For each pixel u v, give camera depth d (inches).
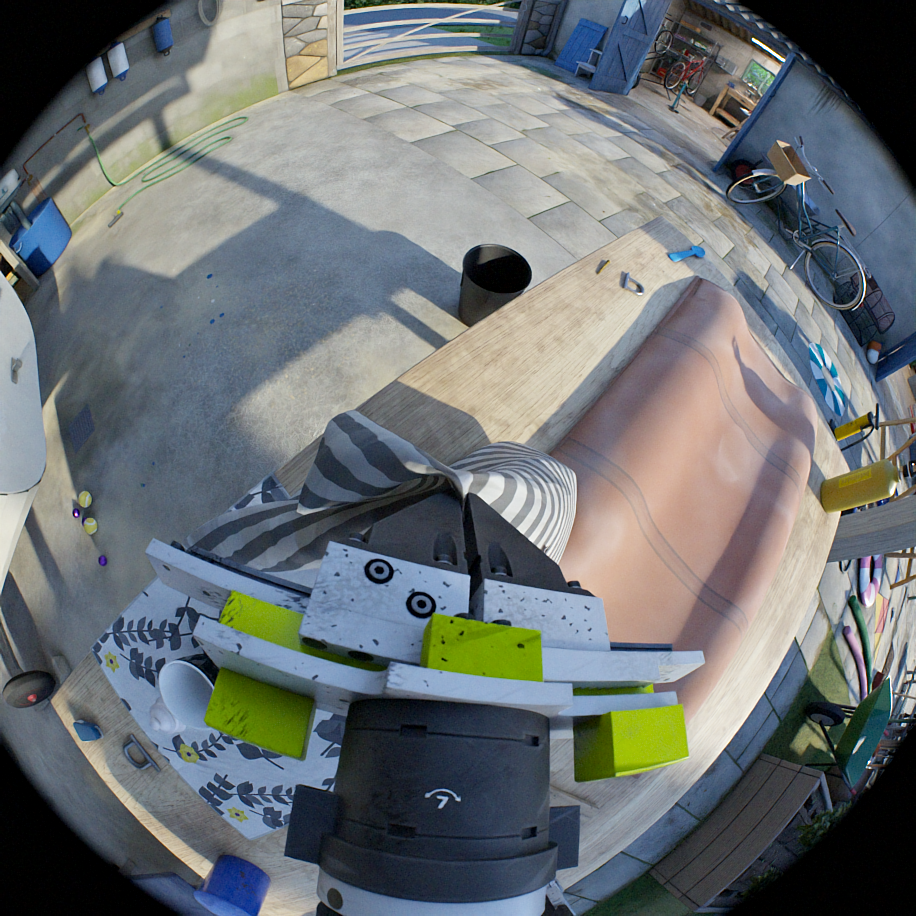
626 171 77.75
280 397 49.35
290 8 42.59
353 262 56.79
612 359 21.62
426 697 2.82
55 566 36.35
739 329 21.93
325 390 50.37
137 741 11.68
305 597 4.09
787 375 24.56
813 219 81.02
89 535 39.46
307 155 65.15
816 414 22.68
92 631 35.29
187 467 45.05
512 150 72.49
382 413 18.98
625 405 19.38
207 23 29.77
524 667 3.13
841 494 19.24
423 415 19.20
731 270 72.16
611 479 17.32
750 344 23.68
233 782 12.42
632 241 25.37
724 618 16.24
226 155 64.44
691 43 97.88
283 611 3.61
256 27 43.63
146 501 42.79
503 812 2.08
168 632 14.45
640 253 25.07
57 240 47.74
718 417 20.91
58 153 30.37
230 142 66.48
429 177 65.35
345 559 4.00
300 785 2.43
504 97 84.51
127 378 46.91
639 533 17.82
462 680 2.90
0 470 15.84
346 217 59.70
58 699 10.66
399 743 2.56
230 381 49.06
